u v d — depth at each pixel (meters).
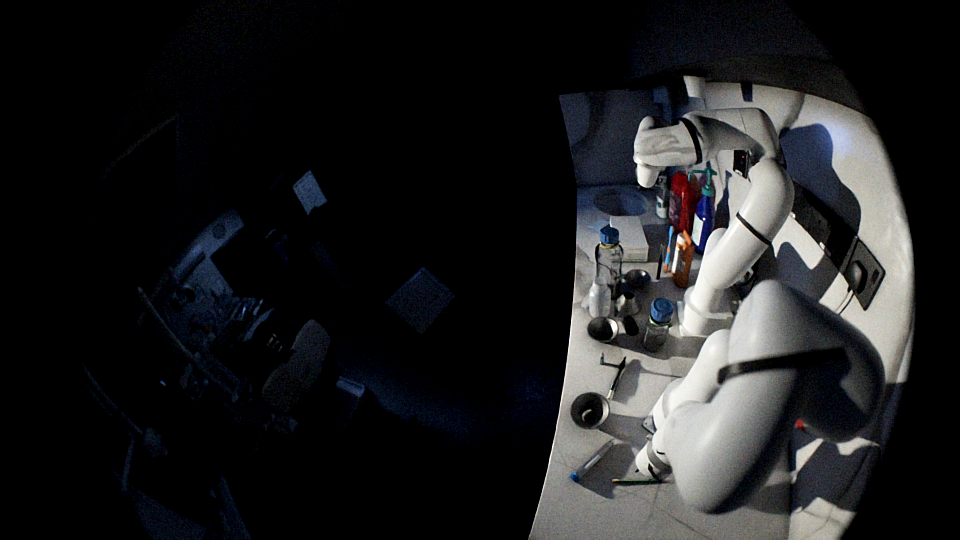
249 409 0.939
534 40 0.812
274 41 0.428
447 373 1.538
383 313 2.747
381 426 1.624
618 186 1.281
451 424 1.518
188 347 0.716
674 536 0.211
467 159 1.602
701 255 0.682
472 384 1.718
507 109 1.181
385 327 2.533
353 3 0.523
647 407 0.433
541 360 1.699
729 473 0.063
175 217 1.034
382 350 2.271
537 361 1.703
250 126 1.190
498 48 0.892
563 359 1.648
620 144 1.125
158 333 1.288
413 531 0.981
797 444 0.153
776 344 0.070
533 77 0.992
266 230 3.058
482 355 1.790
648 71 0.289
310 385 1.119
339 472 1.352
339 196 2.145
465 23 0.783
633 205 1.245
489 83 1.076
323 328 1.265
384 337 2.412
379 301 2.983
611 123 1.054
